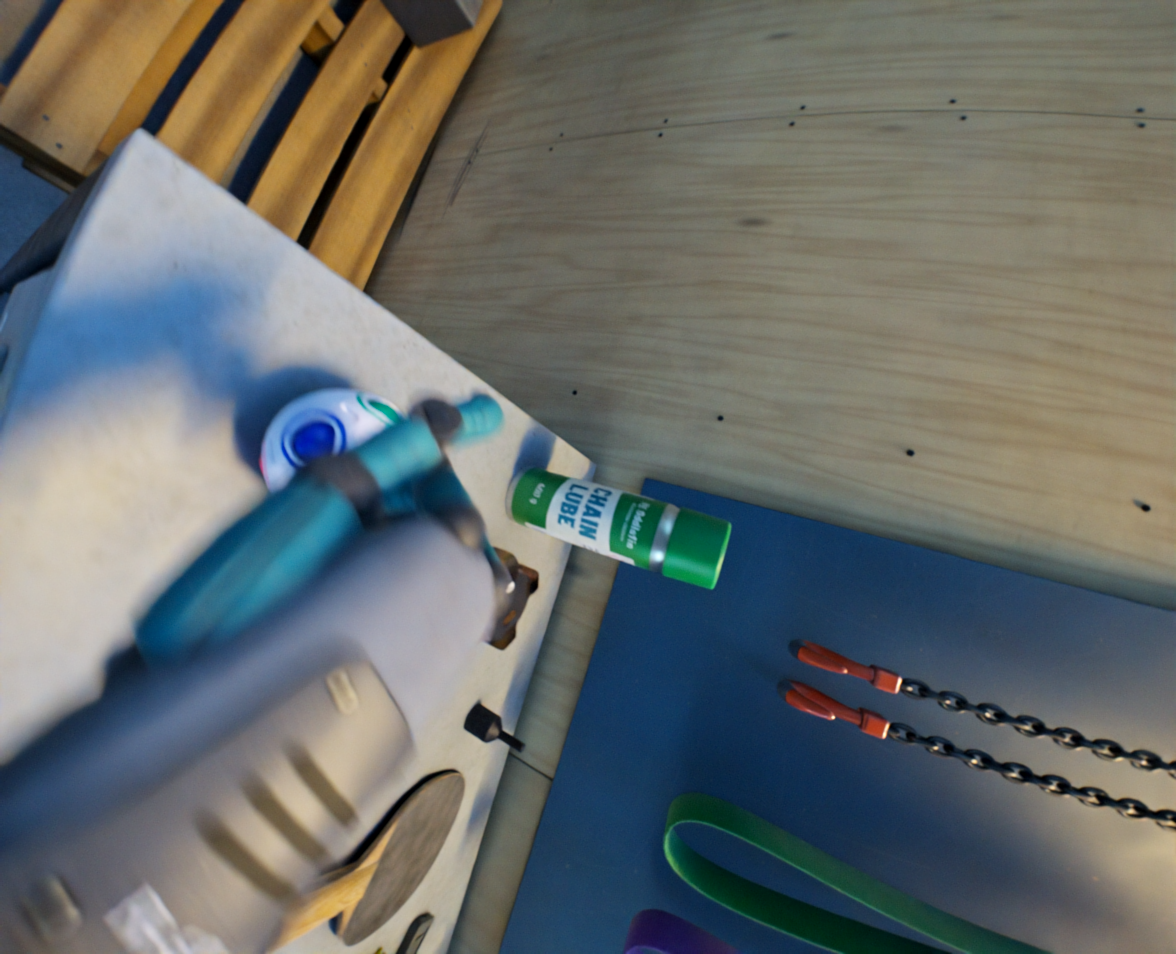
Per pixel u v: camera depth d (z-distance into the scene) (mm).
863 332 484
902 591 403
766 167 582
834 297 506
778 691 373
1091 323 392
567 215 710
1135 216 389
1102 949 270
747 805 412
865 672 351
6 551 92
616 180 686
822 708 339
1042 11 469
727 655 453
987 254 446
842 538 435
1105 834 293
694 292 582
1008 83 472
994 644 363
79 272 95
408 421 83
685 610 481
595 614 536
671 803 409
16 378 89
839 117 555
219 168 554
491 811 529
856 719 345
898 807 363
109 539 117
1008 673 354
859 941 306
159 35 428
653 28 746
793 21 625
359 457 72
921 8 542
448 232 827
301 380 168
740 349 539
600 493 332
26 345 91
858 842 368
